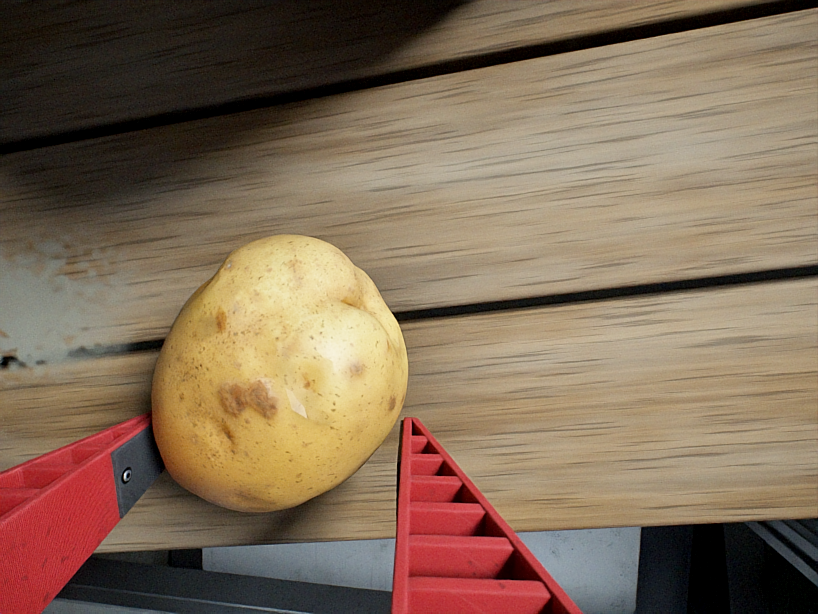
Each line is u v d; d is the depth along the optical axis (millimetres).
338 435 110
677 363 160
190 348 110
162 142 177
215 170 175
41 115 182
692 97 153
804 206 151
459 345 168
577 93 157
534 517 170
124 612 349
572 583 664
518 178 162
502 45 159
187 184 177
